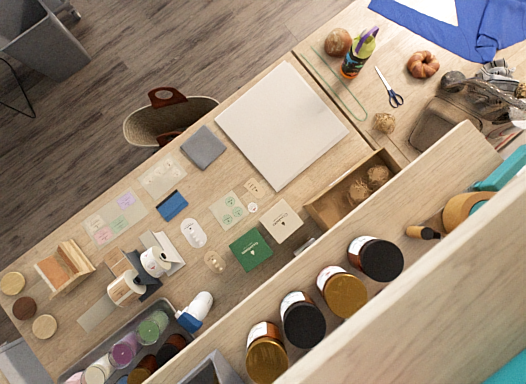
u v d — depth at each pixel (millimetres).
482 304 209
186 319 716
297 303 463
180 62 1942
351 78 988
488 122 941
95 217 950
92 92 1923
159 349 823
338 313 449
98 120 1905
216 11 1975
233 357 530
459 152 564
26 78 1932
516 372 195
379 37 1008
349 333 211
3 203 1856
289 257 940
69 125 1902
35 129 1900
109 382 901
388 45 1005
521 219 214
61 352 913
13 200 1858
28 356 1048
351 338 207
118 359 827
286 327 447
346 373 205
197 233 944
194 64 1940
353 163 968
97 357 908
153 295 929
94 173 1873
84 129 1900
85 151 1887
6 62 1909
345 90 991
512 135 976
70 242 929
